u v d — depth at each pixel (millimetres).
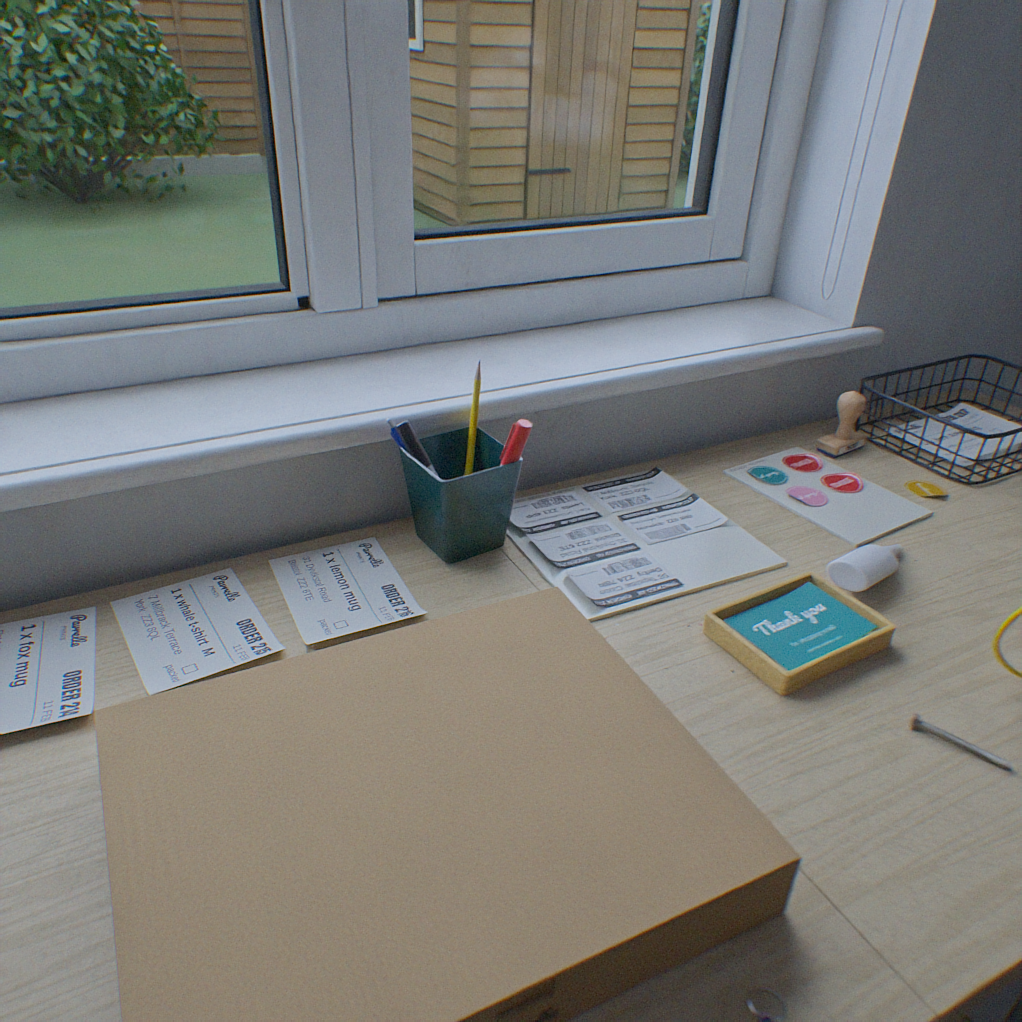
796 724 639
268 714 560
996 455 1044
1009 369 1324
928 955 485
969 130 1037
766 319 1118
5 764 582
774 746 618
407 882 456
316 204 856
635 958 446
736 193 1117
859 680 684
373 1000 402
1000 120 1054
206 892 447
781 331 1076
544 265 1029
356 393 858
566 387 895
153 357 850
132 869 458
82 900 497
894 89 982
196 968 413
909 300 1133
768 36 1030
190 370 873
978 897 518
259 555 810
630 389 934
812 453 1034
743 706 653
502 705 574
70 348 810
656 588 776
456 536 812
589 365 950
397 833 482
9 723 612
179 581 769
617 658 620
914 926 500
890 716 650
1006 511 933
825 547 856
